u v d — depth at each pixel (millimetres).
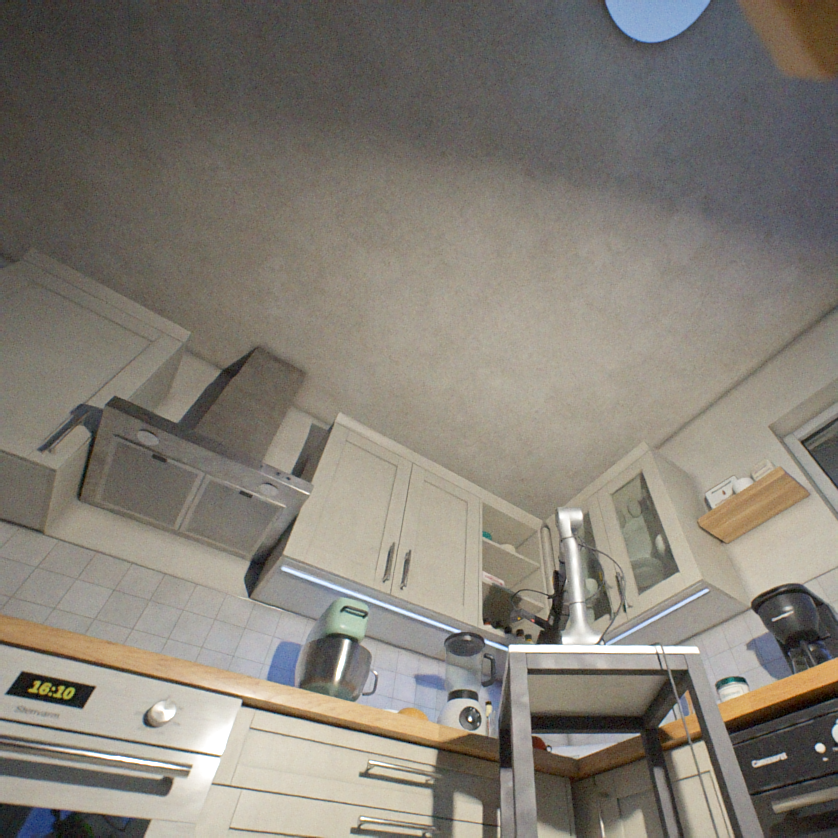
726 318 2155
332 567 1619
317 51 1506
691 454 2439
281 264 1949
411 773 1090
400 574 1787
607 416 2517
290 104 1595
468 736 1237
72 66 1517
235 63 1521
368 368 2287
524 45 1508
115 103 1582
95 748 748
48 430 1316
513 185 1774
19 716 755
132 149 1670
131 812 769
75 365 1479
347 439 2048
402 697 1844
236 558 1767
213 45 1491
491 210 1830
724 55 1535
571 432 2585
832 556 1679
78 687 818
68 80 1540
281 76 1546
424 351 2233
